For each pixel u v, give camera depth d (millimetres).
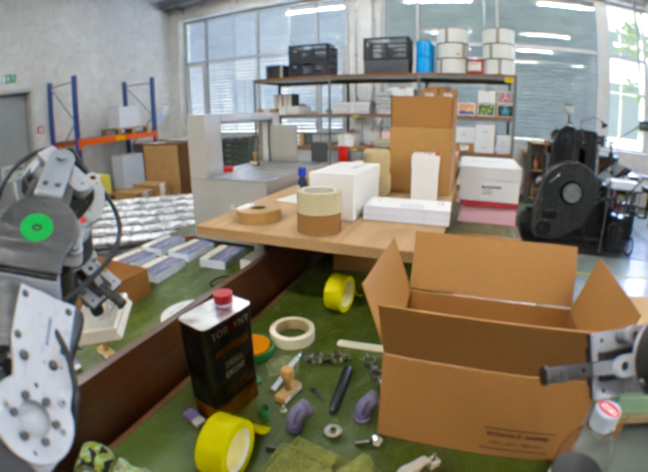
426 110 1283
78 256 264
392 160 1374
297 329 882
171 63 8183
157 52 7776
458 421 510
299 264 1217
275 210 1011
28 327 196
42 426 173
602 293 516
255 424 589
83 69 6079
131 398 586
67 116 5941
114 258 1286
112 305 490
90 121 6444
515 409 473
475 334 433
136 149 7488
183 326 552
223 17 7613
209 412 583
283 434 570
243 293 916
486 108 4333
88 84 6254
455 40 4276
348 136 5072
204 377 559
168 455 510
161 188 5744
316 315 945
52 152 286
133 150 7565
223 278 1207
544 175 3864
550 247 645
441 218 962
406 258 797
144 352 616
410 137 1329
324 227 888
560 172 3696
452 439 522
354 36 6443
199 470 489
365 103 4870
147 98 7732
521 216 4288
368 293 523
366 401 593
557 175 3681
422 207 995
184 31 8035
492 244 683
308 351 797
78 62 5939
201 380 567
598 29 5138
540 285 642
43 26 5022
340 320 921
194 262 1337
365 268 1200
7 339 179
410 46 4614
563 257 634
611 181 3478
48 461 158
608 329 454
